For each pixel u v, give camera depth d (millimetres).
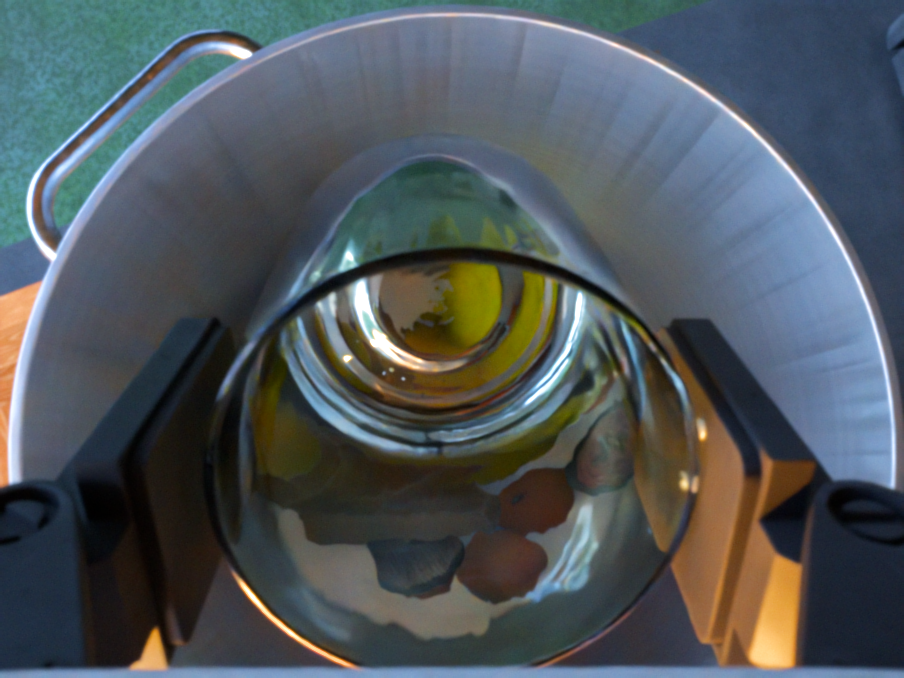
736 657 93
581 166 349
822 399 278
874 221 1471
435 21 256
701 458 96
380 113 316
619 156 322
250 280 403
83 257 244
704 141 274
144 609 86
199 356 103
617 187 348
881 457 240
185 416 94
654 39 1516
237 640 337
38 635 61
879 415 243
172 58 291
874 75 1523
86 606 67
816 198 247
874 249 1461
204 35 294
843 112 1506
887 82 1521
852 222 1469
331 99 292
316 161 338
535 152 353
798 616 68
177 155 260
